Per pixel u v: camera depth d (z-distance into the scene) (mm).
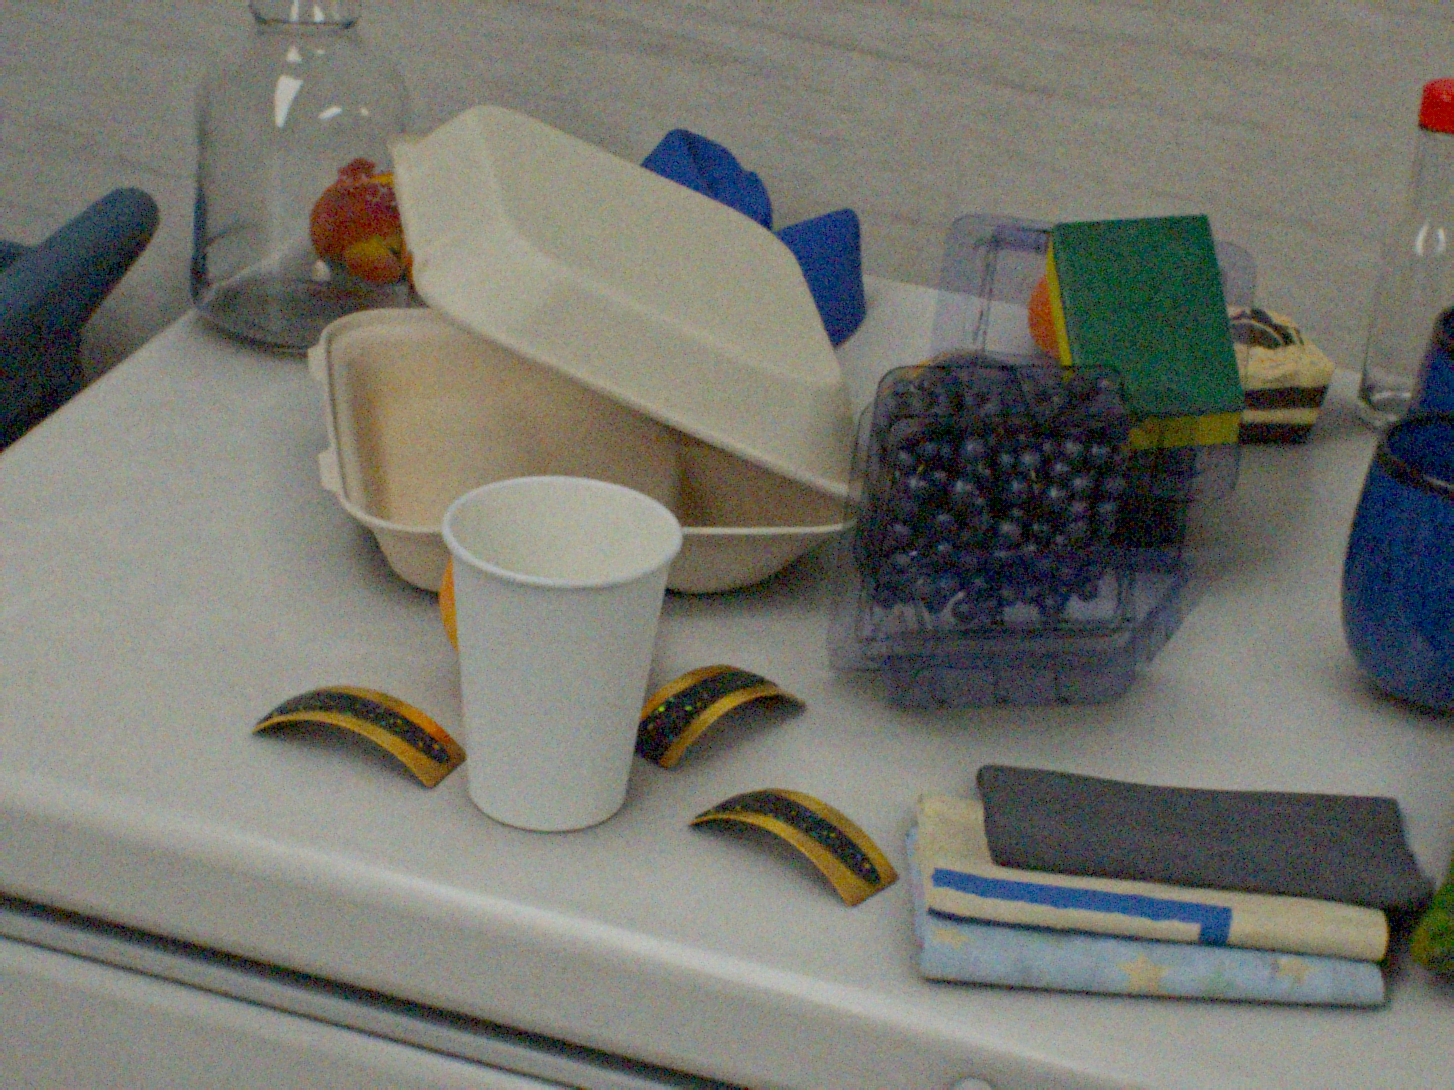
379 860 1396
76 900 1439
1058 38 1966
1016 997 1343
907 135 2017
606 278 1542
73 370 2179
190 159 2173
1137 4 1944
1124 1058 1317
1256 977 1346
